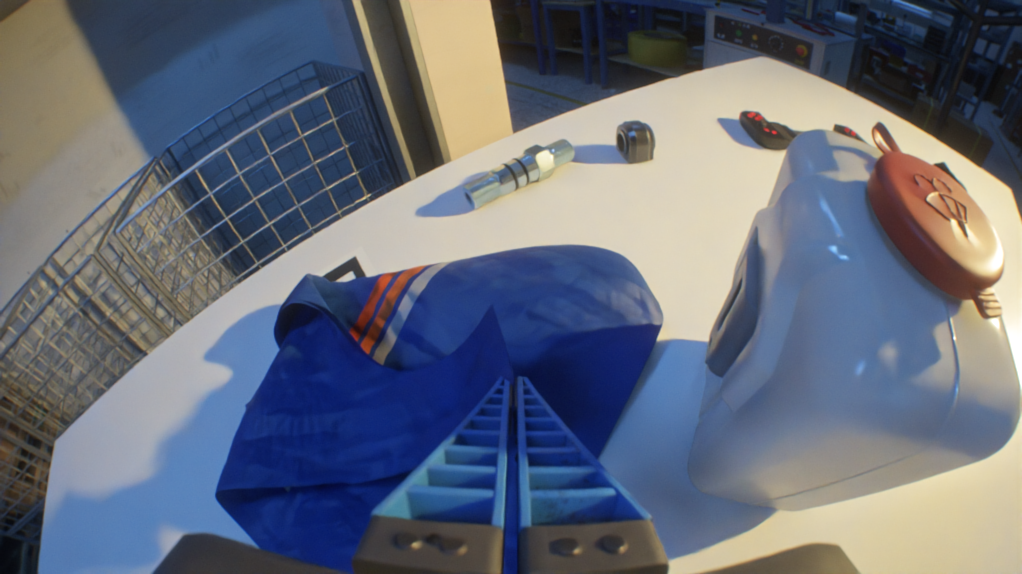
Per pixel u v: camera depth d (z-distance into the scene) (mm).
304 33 850
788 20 1249
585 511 72
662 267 303
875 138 86
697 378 234
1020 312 168
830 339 69
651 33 2119
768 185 360
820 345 71
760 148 414
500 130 687
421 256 355
